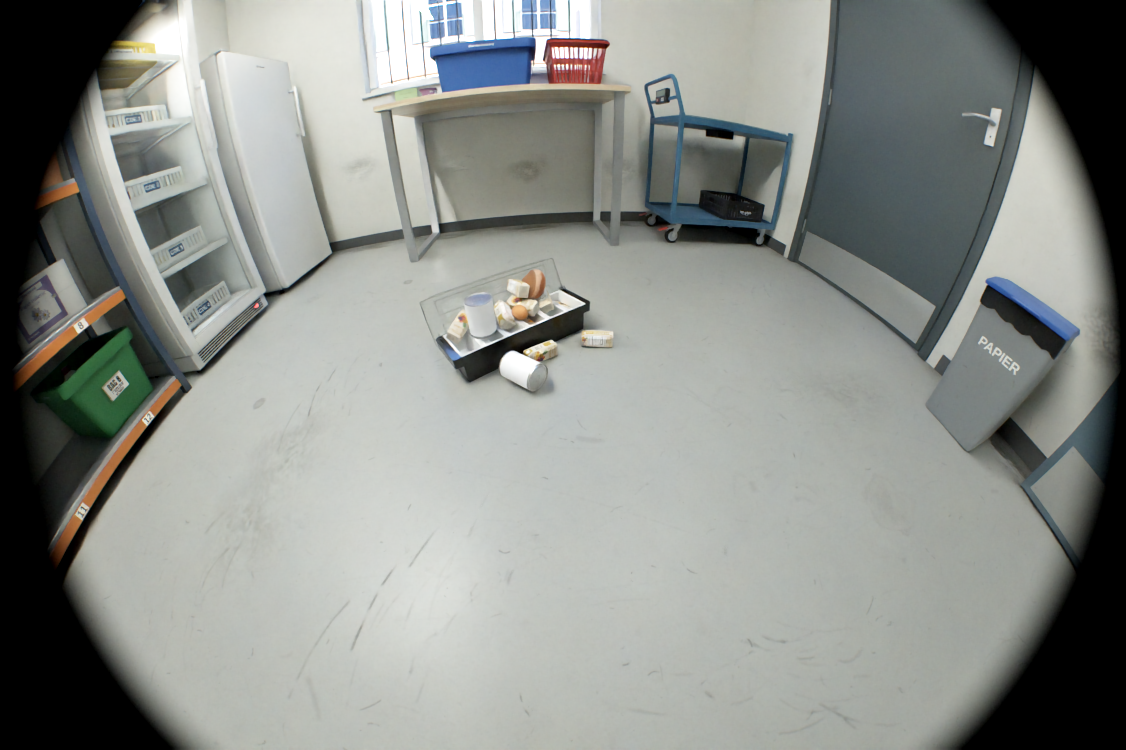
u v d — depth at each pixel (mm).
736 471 652
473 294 896
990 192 522
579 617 439
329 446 707
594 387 886
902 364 930
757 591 443
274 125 1190
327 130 1610
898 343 1047
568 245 1865
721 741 258
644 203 2281
